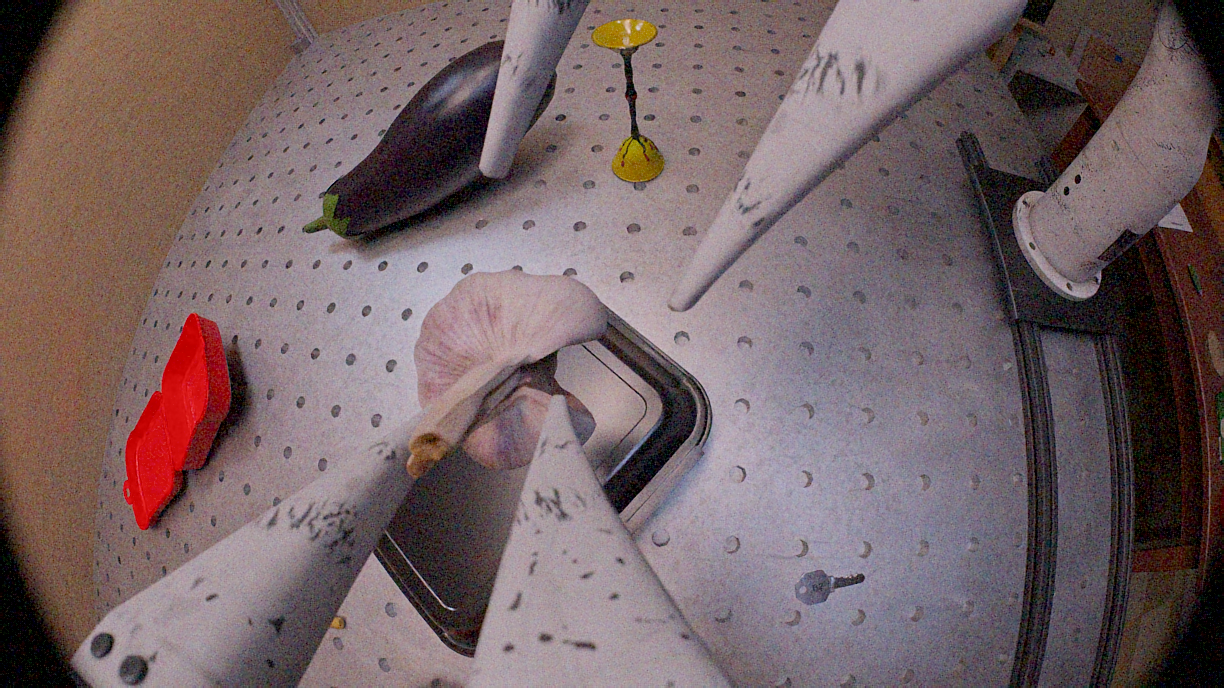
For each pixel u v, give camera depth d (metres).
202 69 0.467
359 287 0.396
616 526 0.052
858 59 0.053
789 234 0.365
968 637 0.219
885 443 0.289
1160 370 0.841
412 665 0.259
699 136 0.420
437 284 0.385
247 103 0.590
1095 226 0.223
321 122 0.536
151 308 0.448
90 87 0.261
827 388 0.311
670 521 0.288
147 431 0.361
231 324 0.405
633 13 0.533
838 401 0.306
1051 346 0.293
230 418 0.358
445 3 0.629
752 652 0.246
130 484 0.322
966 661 0.211
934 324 0.318
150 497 0.324
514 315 0.102
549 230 0.393
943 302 0.324
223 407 0.322
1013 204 0.325
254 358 0.382
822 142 0.060
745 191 0.069
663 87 0.457
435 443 0.073
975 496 0.261
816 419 0.303
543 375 0.116
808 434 0.300
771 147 0.065
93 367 0.355
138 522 0.300
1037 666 0.178
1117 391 0.245
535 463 0.069
